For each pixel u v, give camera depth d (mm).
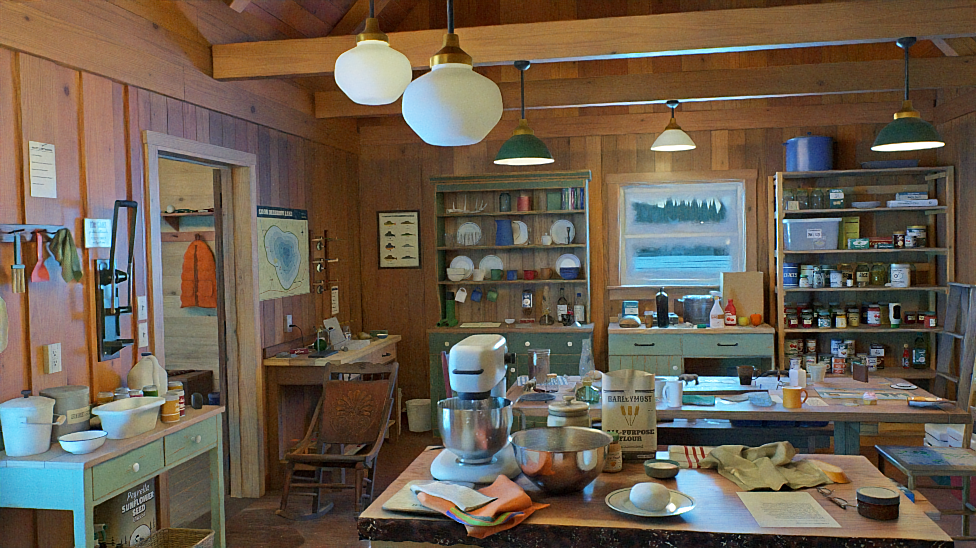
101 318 3524
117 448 2947
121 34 3722
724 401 3850
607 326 6579
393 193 6853
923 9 3833
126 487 3013
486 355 2062
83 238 3470
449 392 4194
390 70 2655
